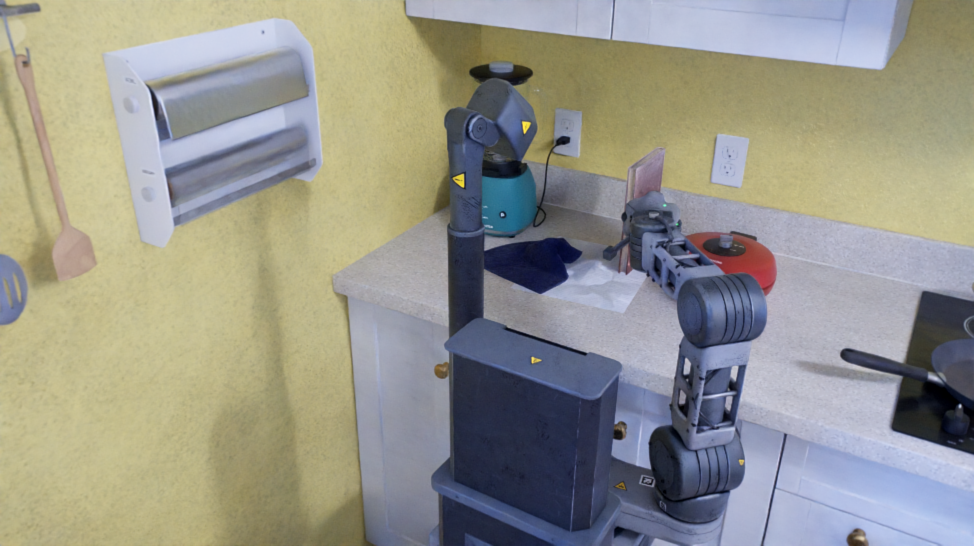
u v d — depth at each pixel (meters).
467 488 1.126
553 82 1.990
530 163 2.090
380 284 1.705
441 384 1.759
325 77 1.576
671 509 1.256
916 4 1.553
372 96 1.717
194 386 1.468
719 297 1.092
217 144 1.377
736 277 1.127
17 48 1.058
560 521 1.059
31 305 1.158
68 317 1.213
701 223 1.920
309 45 1.405
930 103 1.606
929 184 1.662
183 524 1.529
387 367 1.837
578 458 1.003
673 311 1.617
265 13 1.406
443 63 1.922
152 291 1.336
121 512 1.392
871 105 1.658
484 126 1.063
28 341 1.167
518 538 1.092
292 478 1.791
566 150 2.038
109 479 1.352
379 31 1.687
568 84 1.972
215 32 1.319
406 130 1.854
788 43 1.388
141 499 1.423
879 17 1.307
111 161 1.213
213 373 1.502
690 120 1.856
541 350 1.041
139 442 1.388
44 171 1.127
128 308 1.302
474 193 1.105
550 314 1.601
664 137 1.903
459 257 1.135
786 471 1.415
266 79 1.338
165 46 1.244
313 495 1.877
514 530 1.090
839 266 1.797
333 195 1.681
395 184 1.867
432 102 1.920
